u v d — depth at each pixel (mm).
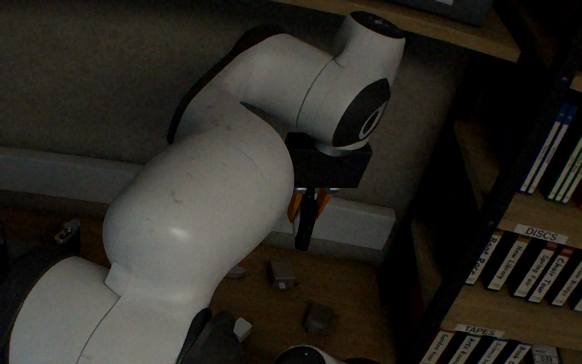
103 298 477
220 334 476
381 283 1465
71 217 1406
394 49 700
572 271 1136
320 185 914
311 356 734
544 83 780
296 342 1284
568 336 1167
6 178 1310
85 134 1261
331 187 922
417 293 1343
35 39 1097
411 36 1049
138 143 1273
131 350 458
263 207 506
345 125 685
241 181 488
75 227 1267
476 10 798
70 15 1059
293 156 855
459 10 803
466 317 1151
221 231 470
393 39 692
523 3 908
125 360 457
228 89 615
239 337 1237
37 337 473
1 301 486
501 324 1155
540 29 837
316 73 677
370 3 796
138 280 472
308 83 678
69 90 1183
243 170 493
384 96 702
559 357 1450
